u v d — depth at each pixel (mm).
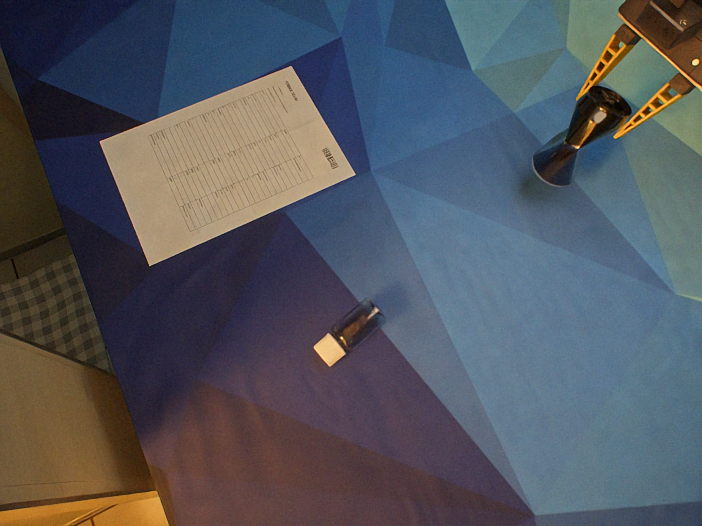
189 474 585
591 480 587
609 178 728
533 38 817
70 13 825
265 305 656
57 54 795
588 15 835
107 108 761
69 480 577
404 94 776
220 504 574
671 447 601
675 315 657
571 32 822
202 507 573
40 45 801
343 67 792
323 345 608
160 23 820
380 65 795
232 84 779
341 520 570
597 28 826
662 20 469
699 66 515
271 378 624
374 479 585
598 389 623
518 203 712
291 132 749
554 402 617
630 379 628
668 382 627
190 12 828
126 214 700
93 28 815
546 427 607
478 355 636
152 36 810
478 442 600
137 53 798
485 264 679
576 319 654
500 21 829
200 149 737
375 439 600
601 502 579
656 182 726
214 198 709
